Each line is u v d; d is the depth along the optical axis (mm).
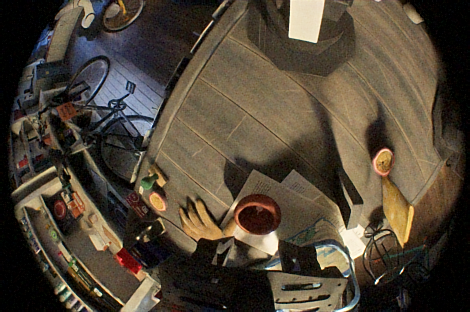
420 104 193
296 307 87
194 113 348
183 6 1002
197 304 97
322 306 84
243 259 426
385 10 146
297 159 322
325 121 284
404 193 265
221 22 268
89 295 565
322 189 327
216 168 376
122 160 1597
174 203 452
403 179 258
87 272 686
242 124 329
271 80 288
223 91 317
